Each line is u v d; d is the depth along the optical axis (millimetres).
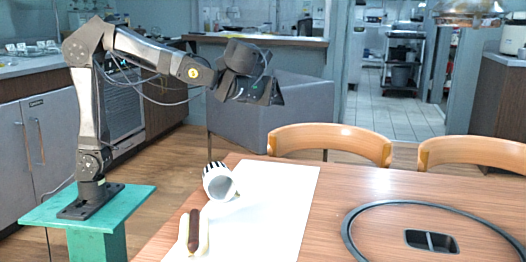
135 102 3229
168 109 3798
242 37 3670
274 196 1112
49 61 2392
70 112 2490
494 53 3353
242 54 882
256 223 973
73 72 909
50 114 2330
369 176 1266
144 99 3352
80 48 886
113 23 877
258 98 974
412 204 1102
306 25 4352
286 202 1080
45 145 2314
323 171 1293
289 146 1633
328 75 3883
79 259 1038
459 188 1203
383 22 8842
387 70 8433
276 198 1101
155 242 890
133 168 3156
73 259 1041
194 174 3074
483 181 1257
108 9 4002
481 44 3541
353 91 6267
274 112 2645
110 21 891
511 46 3119
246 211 1028
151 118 3495
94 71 900
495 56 3214
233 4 7828
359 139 1612
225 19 7193
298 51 3846
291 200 1092
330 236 931
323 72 3884
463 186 1217
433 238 969
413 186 1206
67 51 889
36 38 3126
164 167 3190
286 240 907
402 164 3395
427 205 1099
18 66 2188
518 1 3395
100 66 940
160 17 4055
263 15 7719
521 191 1197
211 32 4429
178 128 4179
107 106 2879
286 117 2723
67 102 2457
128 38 883
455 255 878
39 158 2279
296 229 953
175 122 3971
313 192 1143
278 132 1575
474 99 3658
